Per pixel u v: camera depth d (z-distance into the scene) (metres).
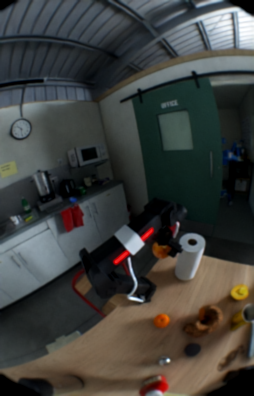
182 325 0.249
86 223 1.461
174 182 1.584
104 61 1.479
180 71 0.899
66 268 1.270
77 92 1.838
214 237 1.419
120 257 0.240
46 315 0.713
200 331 0.168
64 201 1.417
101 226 1.642
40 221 1.026
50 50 0.766
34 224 0.979
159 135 1.464
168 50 1.303
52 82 1.417
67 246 1.282
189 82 0.889
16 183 1.219
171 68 0.939
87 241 1.490
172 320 0.285
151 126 1.482
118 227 1.895
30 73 1.004
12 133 1.039
